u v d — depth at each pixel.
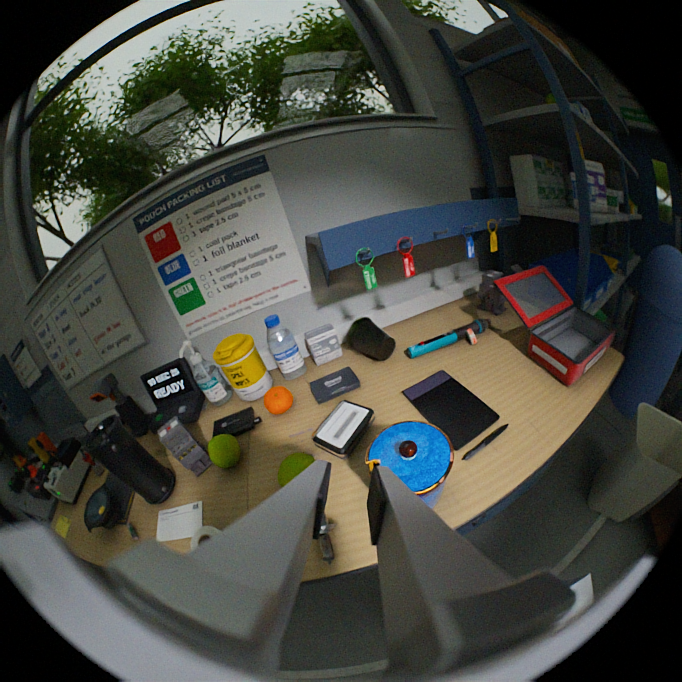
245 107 3.151
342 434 0.395
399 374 0.520
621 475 0.288
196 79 2.175
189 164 0.433
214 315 0.618
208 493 0.368
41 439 0.414
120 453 0.294
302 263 0.615
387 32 0.301
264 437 0.471
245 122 3.637
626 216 0.338
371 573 0.687
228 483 0.384
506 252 0.777
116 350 0.573
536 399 0.324
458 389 0.415
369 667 0.267
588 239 0.323
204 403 0.638
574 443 0.742
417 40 0.300
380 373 0.544
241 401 0.604
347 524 0.275
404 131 0.482
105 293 0.491
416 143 0.504
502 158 0.579
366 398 0.489
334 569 0.219
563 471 0.672
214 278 0.573
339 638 0.427
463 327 0.535
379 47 0.376
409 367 0.529
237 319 0.644
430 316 0.693
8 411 0.365
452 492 0.265
